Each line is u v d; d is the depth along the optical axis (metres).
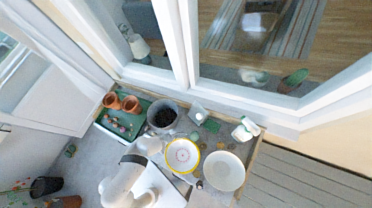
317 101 0.454
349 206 0.627
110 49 0.839
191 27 0.433
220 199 0.597
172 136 0.579
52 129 1.639
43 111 1.493
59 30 1.396
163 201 0.800
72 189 1.789
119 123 0.928
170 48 0.503
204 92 0.764
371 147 0.457
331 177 0.680
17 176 1.692
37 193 1.641
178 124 0.791
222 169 0.633
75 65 1.640
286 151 0.776
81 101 1.833
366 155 0.510
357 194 0.633
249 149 0.632
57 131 1.700
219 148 0.665
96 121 0.970
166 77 0.831
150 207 0.742
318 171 0.703
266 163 0.785
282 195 0.713
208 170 0.625
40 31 1.278
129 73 1.022
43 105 1.471
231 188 0.552
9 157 1.549
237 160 0.583
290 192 0.708
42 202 1.788
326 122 0.478
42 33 1.295
